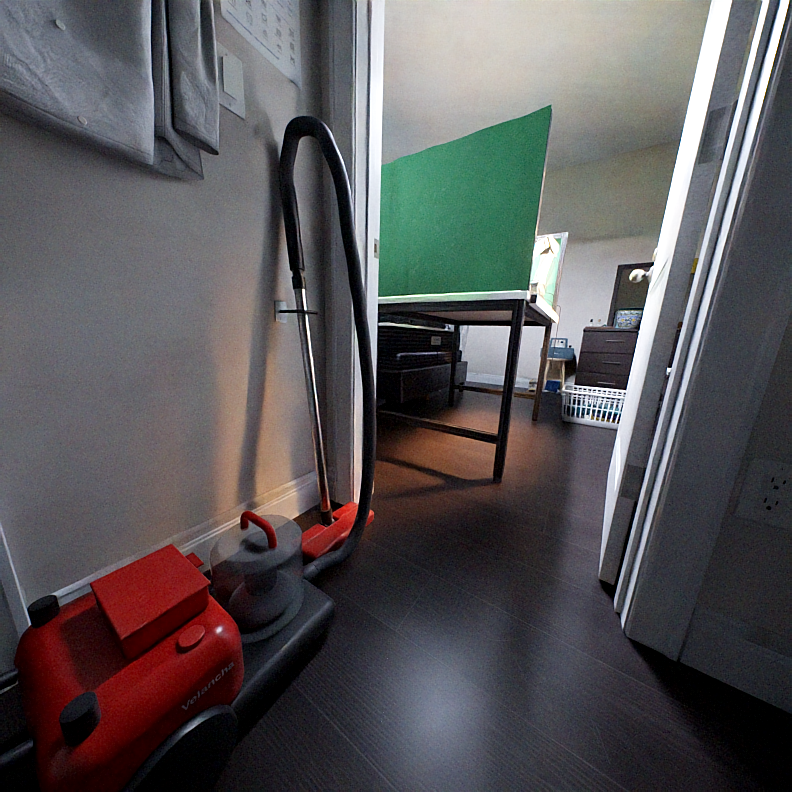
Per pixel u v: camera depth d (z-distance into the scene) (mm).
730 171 492
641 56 2104
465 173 1156
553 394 3648
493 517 1053
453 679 546
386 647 598
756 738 480
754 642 528
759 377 468
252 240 756
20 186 447
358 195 863
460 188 1176
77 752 292
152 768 326
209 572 759
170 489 682
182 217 623
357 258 759
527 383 4069
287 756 438
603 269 3416
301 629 559
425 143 3136
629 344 3030
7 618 492
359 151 840
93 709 303
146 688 341
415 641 612
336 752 445
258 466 871
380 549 872
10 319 457
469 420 2313
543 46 2061
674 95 2417
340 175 703
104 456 575
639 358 1025
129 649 361
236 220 716
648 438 672
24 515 499
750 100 469
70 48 432
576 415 2390
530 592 743
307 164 858
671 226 766
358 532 832
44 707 324
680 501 551
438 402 2923
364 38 794
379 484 1255
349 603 692
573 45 2045
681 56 2092
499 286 1164
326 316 1000
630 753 456
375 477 1316
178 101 543
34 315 476
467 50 2111
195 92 561
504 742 463
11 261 450
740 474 510
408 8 1857
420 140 3092
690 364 531
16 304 460
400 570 797
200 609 429
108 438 576
